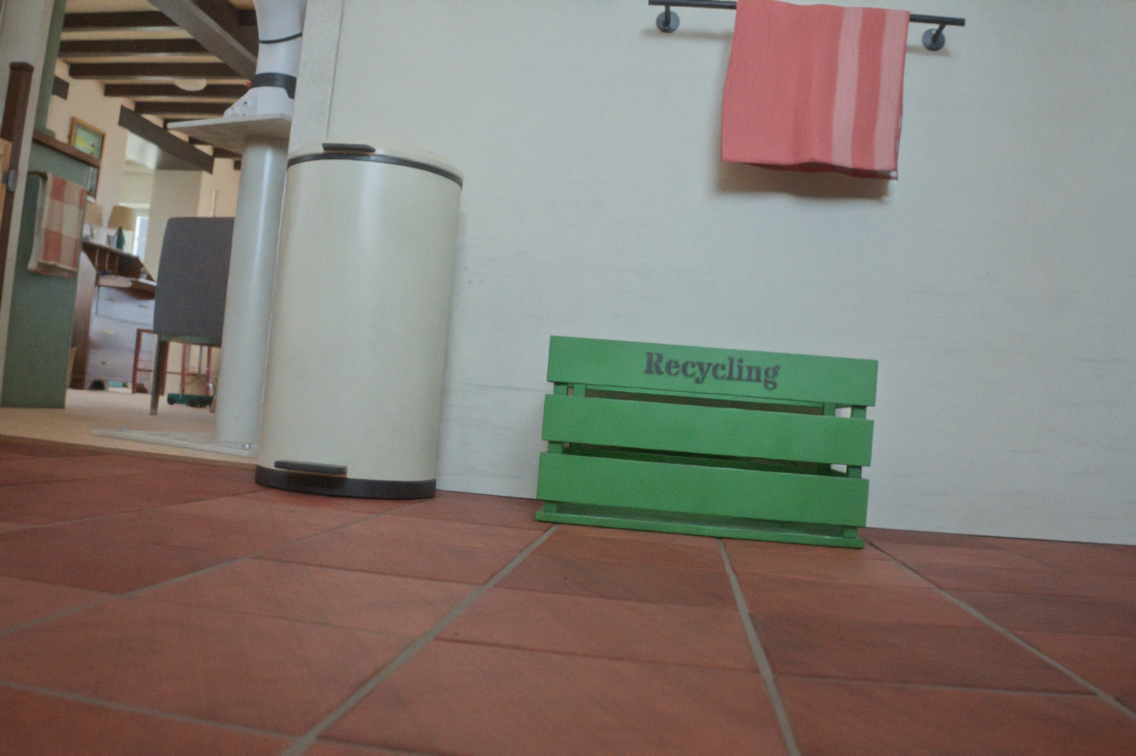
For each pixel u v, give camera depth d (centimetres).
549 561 98.2
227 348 226.7
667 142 166.7
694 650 64.4
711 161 165.7
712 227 165.0
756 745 45.1
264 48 230.7
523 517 136.1
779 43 155.2
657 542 120.5
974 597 93.4
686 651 64.0
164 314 360.0
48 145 315.0
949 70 162.0
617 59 168.6
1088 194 158.2
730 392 130.6
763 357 130.3
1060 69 159.9
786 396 129.7
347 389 141.2
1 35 295.9
